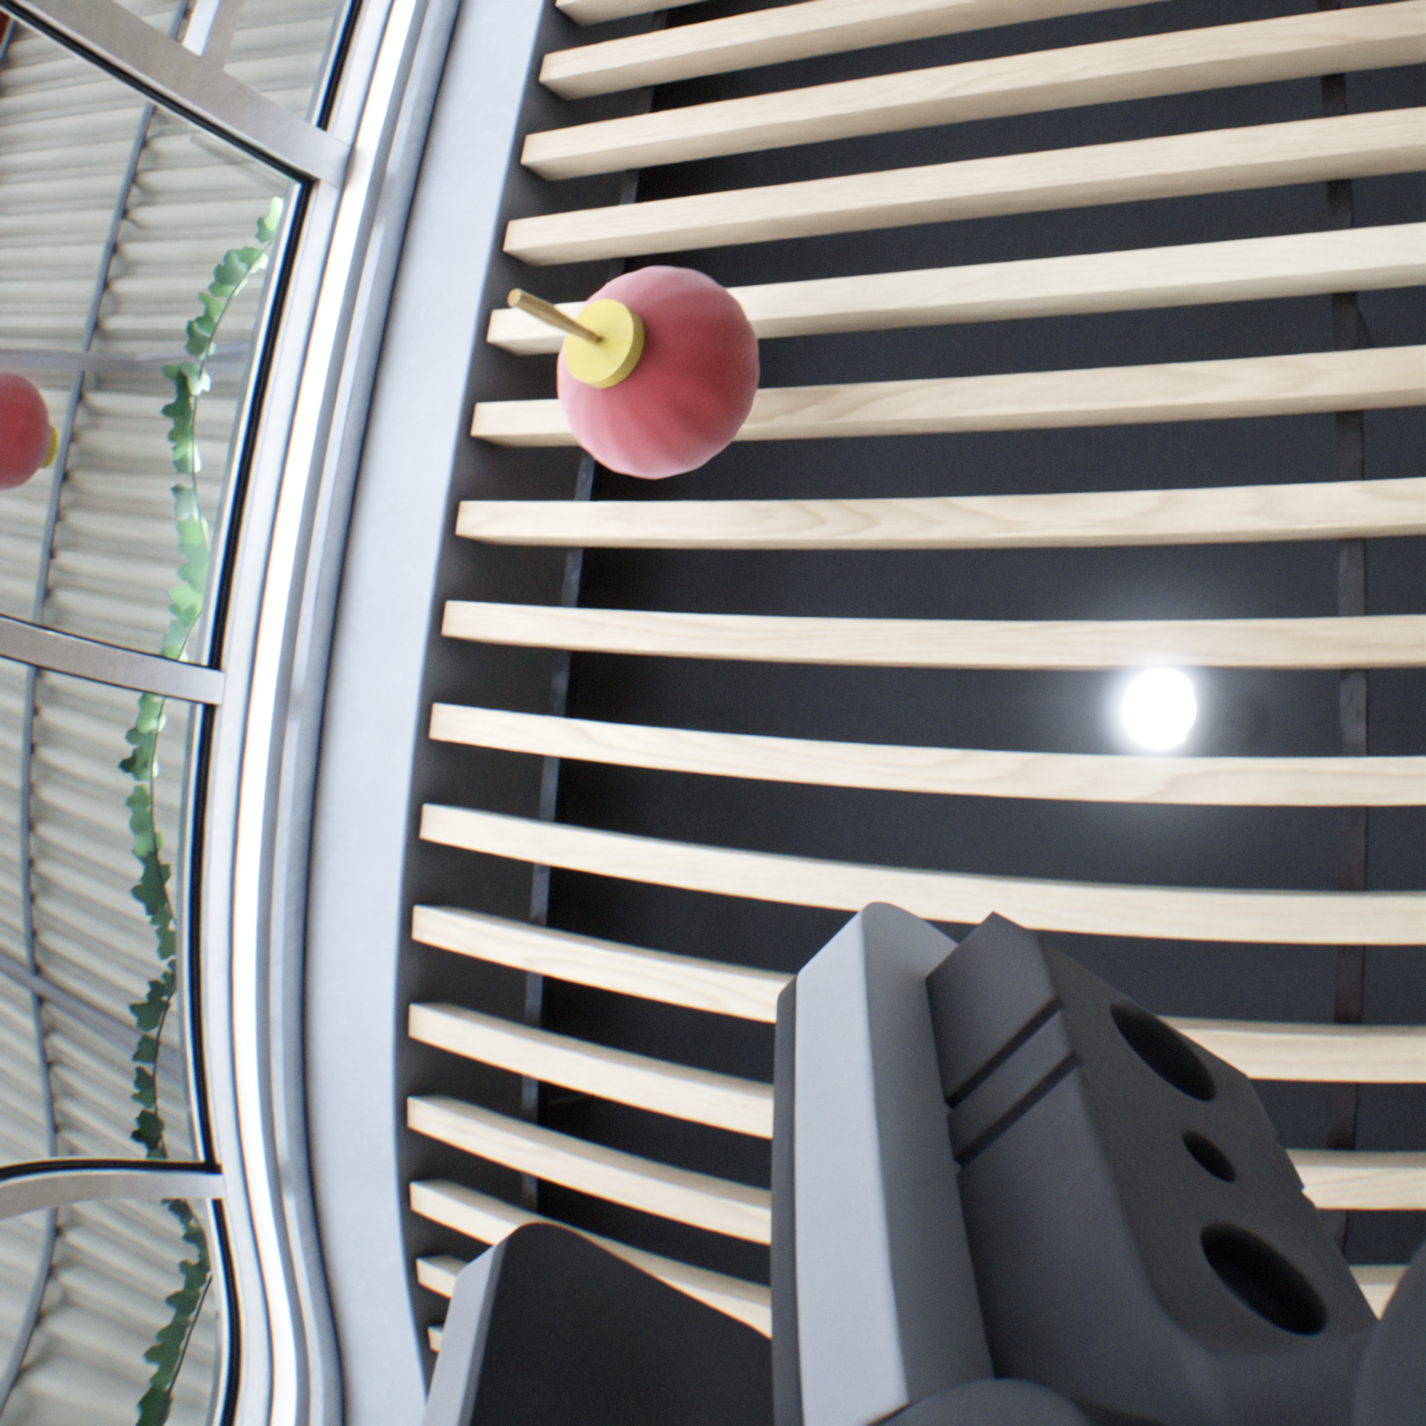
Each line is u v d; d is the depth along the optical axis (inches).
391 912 65.44
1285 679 69.42
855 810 75.05
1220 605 72.18
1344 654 54.74
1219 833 67.55
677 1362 2.29
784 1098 2.06
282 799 68.74
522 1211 59.25
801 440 85.47
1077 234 83.79
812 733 77.78
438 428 76.34
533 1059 60.22
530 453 81.65
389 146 85.90
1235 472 74.66
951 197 70.14
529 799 77.08
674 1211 54.59
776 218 73.85
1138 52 69.23
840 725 77.36
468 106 85.59
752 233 76.07
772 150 95.02
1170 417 63.84
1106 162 67.51
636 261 95.88
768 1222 53.04
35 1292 65.20
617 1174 56.26
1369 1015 61.17
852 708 77.50
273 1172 60.07
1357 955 52.45
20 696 87.30
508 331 78.01
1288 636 55.87
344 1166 60.21
